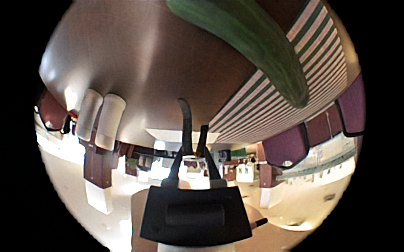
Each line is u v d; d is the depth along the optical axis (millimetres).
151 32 70
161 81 126
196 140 377
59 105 261
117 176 5644
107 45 70
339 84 74
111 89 134
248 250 417
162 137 372
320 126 1428
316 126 1558
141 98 158
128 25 59
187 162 3613
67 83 96
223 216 60
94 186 1275
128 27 61
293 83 61
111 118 135
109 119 131
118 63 94
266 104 162
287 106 164
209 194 93
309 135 1734
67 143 2648
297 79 59
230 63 101
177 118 220
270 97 144
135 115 217
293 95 73
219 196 90
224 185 110
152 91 143
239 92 139
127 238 522
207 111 191
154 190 90
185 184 7808
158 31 71
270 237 558
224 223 58
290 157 491
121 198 2472
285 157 529
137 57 92
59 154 1549
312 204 821
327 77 78
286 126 266
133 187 4185
